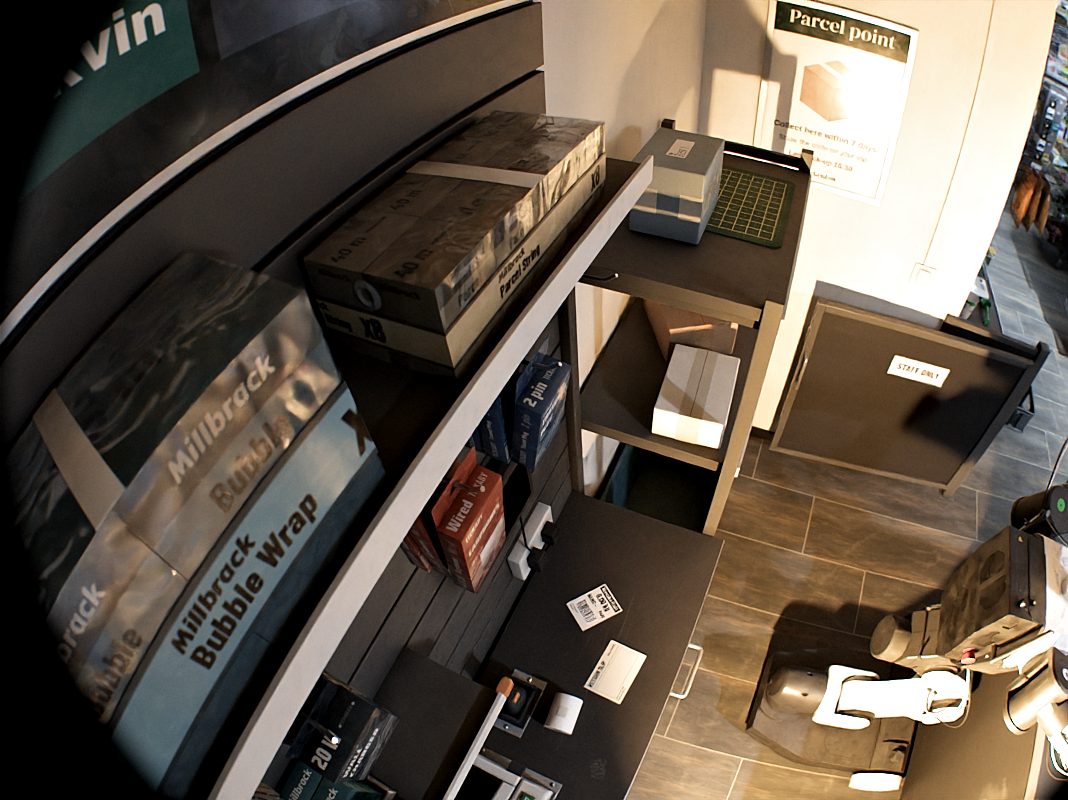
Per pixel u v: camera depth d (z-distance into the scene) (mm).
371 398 401
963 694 1124
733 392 1277
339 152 397
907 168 1503
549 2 647
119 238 227
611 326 1398
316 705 310
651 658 1089
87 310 215
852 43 1301
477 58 524
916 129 1402
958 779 1049
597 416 1230
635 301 1498
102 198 201
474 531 473
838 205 1704
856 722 1399
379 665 659
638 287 886
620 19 883
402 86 437
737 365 1224
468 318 396
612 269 885
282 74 302
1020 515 977
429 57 454
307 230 395
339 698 340
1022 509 975
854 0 1211
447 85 497
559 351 1033
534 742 953
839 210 1715
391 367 424
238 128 286
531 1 591
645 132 1218
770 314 811
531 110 672
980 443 1970
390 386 410
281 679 238
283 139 335
